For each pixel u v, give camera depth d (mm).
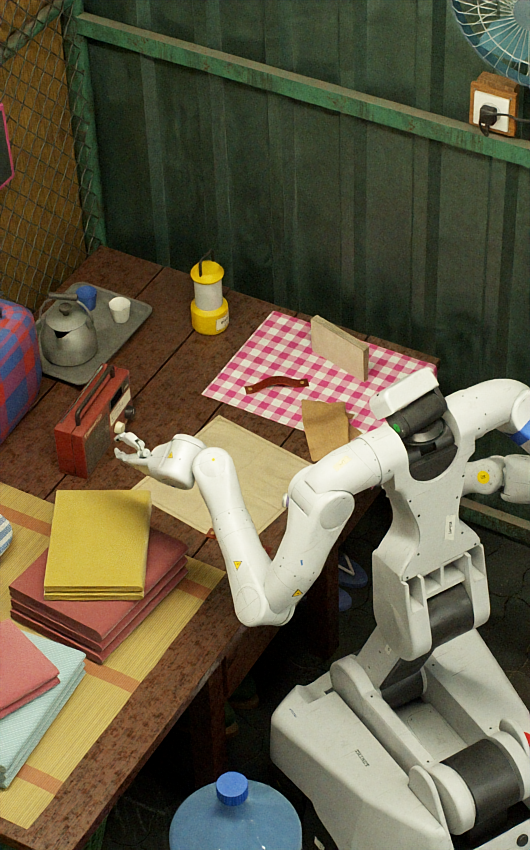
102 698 4528
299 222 5412
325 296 5532
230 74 5127
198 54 5139
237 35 5125
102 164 5644
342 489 4108
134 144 5536
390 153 5115
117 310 5383
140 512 4721
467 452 4238
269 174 5359
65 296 5227
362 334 5371
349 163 5160
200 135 5358
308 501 4116
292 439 5098
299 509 4134
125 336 5351
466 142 4892
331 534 4143
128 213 5712
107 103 5492
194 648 4629
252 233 5522
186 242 5669
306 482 4128
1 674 4425
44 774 4385
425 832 4564
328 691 4926
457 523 4324
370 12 4879
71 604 4590
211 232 5552
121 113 5489
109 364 5314
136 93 5374
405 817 4588
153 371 5291
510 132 4795
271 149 5260
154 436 5119
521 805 4769
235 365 5297
